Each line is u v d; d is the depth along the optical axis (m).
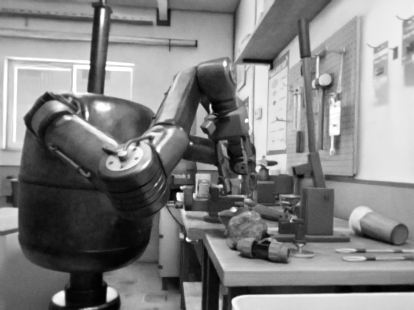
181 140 0.653
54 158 0.913
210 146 1.326
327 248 0.939
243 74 3.536
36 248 0.943
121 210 0.595
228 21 4.265
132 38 4.038
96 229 0.934
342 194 1.534
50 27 4.051
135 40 4.048
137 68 4.155
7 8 3.881
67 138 0.700
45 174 0.923
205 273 1.258
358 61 1.421
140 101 4.160
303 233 0.976
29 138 0.962
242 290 0.737
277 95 2.493
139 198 0.573
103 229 0.942
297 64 2.050
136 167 0.558
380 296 0.715
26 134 0.982
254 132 3.143
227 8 4.139
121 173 0.554
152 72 4.173
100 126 0.926
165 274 3.205
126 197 0.568
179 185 3.517
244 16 3.694
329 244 0.990
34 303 1.899
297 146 1.942
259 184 1.976
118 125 0.950
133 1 4.020
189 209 1.341
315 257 0.839
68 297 1.069
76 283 1.074
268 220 1.417
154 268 3.924
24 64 4.095
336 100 1.558
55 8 4.055
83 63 4.158
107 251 0.957
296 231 0.976
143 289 3.251
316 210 1.031
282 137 2.362
